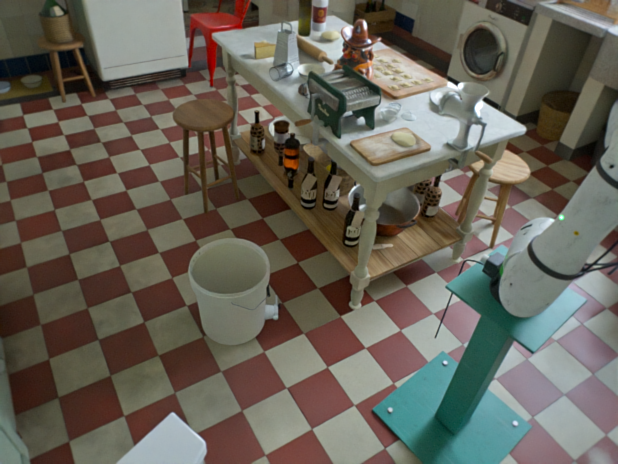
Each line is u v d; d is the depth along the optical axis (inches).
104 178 116.57
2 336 82.06
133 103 144.84
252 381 78.59
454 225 98.69
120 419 72.56
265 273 77.71
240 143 117.04
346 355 83.32
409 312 91.20
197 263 80.48
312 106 73.26
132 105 143.90
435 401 77.24
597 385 81.70
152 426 72.07
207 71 164.28
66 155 122.81
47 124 133.30
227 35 103.26
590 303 95.53
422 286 96.34
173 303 89.53
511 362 84.17
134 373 78.40
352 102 70.39
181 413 73.84
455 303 93.53
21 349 80.43
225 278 88.10
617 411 78.27
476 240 107.60
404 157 71.08
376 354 83.83
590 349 87.20
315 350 83.72
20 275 92.37
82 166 119.68
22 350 80.30
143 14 137.74
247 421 73.76
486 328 59.03
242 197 114.17
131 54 142.61
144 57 145.11
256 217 109.08
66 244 99.59
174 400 75.35
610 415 77.67
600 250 107.53
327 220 97.53
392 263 89.48
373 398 77.58
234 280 88.88
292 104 82.11
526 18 131.37
